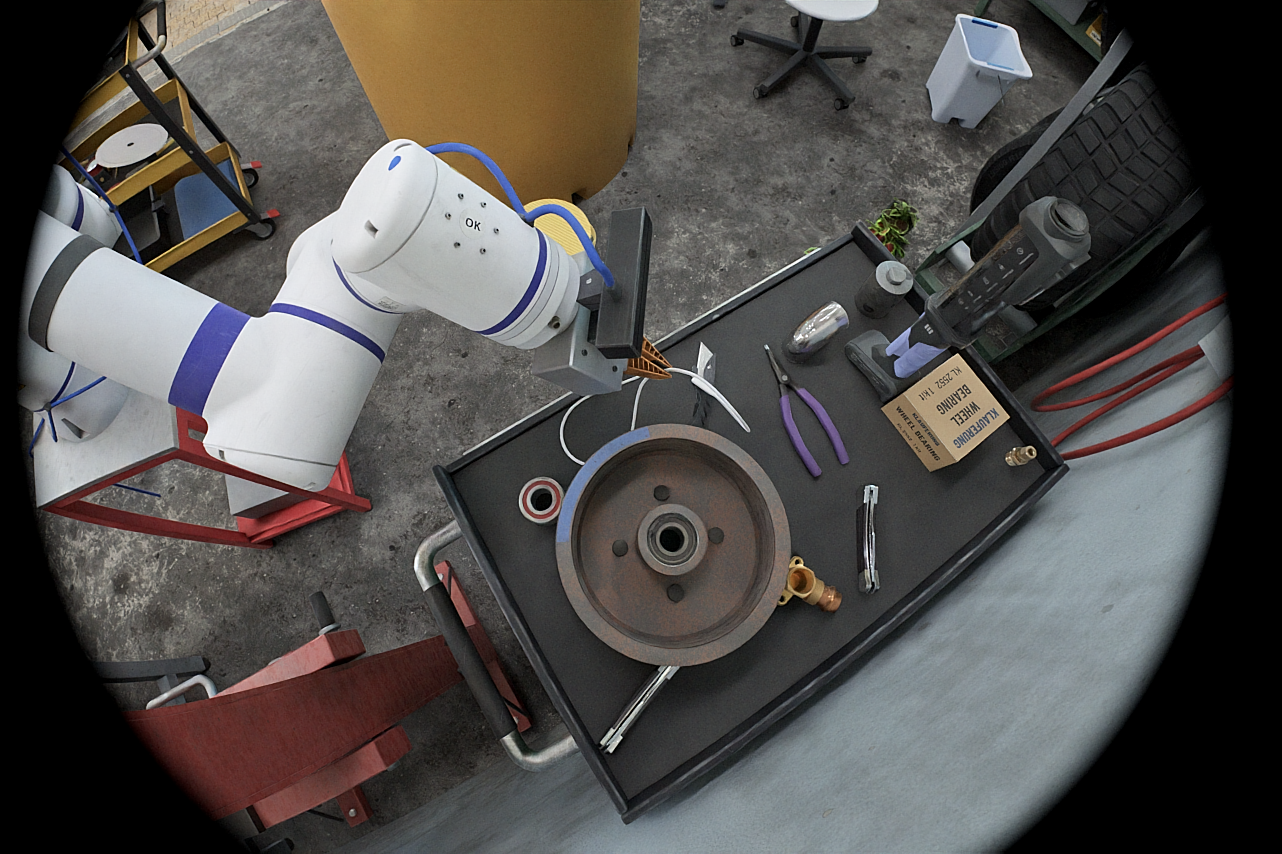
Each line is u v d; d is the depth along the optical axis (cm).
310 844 120.5
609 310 40.0
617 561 57.3
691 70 221.3
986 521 62.4
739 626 49.2
